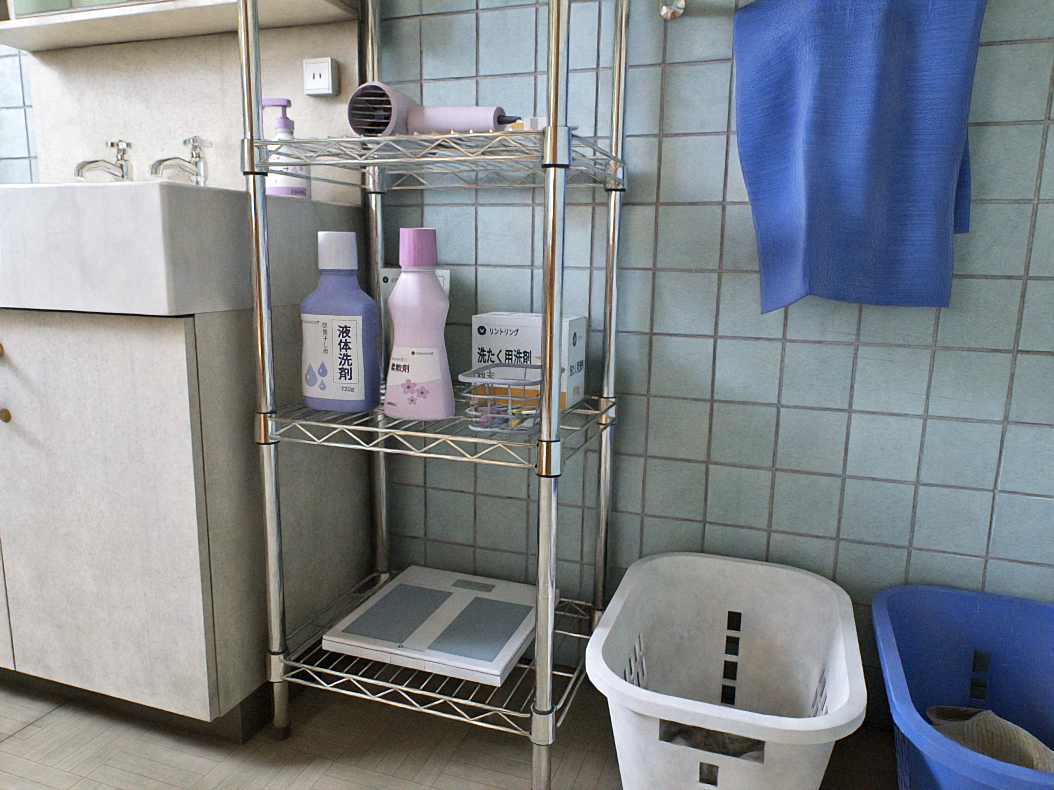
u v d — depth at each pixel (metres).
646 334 1.272
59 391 1.101
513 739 1.210
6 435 1.153
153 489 1.072
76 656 1.186
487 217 1.328
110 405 1.073
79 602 1.162
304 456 1.281
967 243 1.093
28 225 1.037
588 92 1.234
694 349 1.248
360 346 1.101
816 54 1.019
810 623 1.168
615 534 1.349
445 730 1.230
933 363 1.135
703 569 1.251
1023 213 1.065
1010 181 1.063
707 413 1.259
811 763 0.846
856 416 1.183
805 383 1.199
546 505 0.976
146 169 1.534
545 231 0.917
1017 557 1.141
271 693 1.190
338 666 1.415
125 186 0.970
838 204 1.025
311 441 1.073
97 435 1.091
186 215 0.992
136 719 1.246
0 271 1.069
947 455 1.149
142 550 1.100
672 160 1.209
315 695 1.321
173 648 1.112
